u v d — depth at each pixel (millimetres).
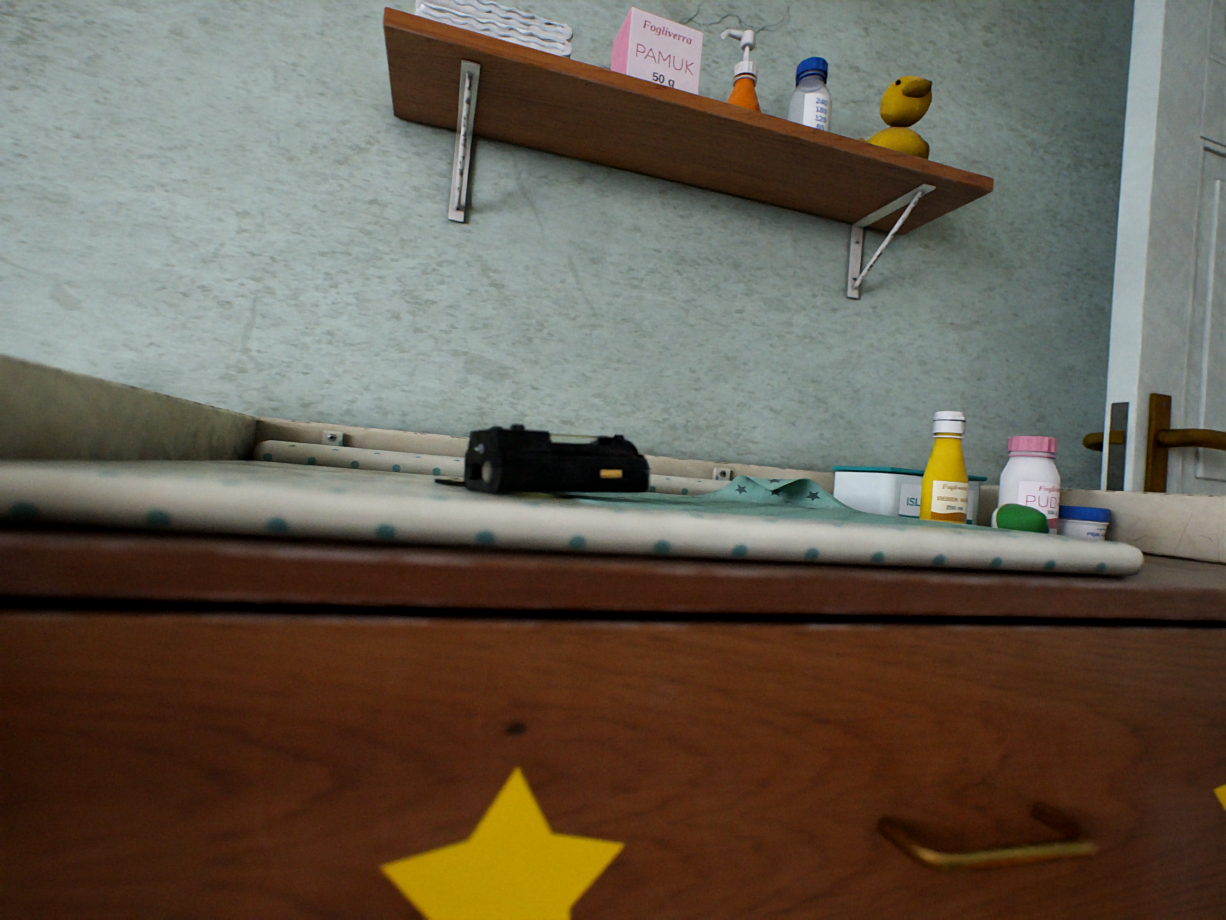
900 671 323
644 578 279
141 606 236
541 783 268
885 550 343
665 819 285
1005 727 344
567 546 294
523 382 807
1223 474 900
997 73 1042
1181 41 869
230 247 712
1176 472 864
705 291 883
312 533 262
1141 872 372
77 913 220
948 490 645
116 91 682
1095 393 1101
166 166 694
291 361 729
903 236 983
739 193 884
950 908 331
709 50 889
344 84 748
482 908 260
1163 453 845
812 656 308
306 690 242
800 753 306
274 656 239
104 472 248
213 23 709
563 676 272
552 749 270
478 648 261
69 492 236
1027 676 349
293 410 729
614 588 275
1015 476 660
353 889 246
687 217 876
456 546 286
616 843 278
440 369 778
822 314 938
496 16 662
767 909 300
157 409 443
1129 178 876
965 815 335
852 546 337
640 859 281
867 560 342
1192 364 886
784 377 918
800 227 929
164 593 226
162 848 228
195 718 231
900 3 986
